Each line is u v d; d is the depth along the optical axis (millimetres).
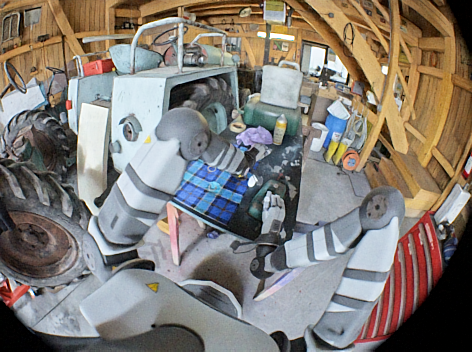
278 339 67
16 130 720
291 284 693
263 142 928
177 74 654
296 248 220
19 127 753
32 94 1158
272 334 93
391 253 59
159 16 3967
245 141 891
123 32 3236
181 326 81
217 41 4584
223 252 1005
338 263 724
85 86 1201
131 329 60
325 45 3463
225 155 324
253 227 452
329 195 1443
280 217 354
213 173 687
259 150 580
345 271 103
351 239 136
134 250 222
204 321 95
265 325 429
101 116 1009
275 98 980
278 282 494
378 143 2510
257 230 441
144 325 72
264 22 3938
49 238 451
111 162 1280
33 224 367
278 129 870
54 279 317
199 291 576
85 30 2334
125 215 182
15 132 710
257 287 722
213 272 851
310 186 1608
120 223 178
